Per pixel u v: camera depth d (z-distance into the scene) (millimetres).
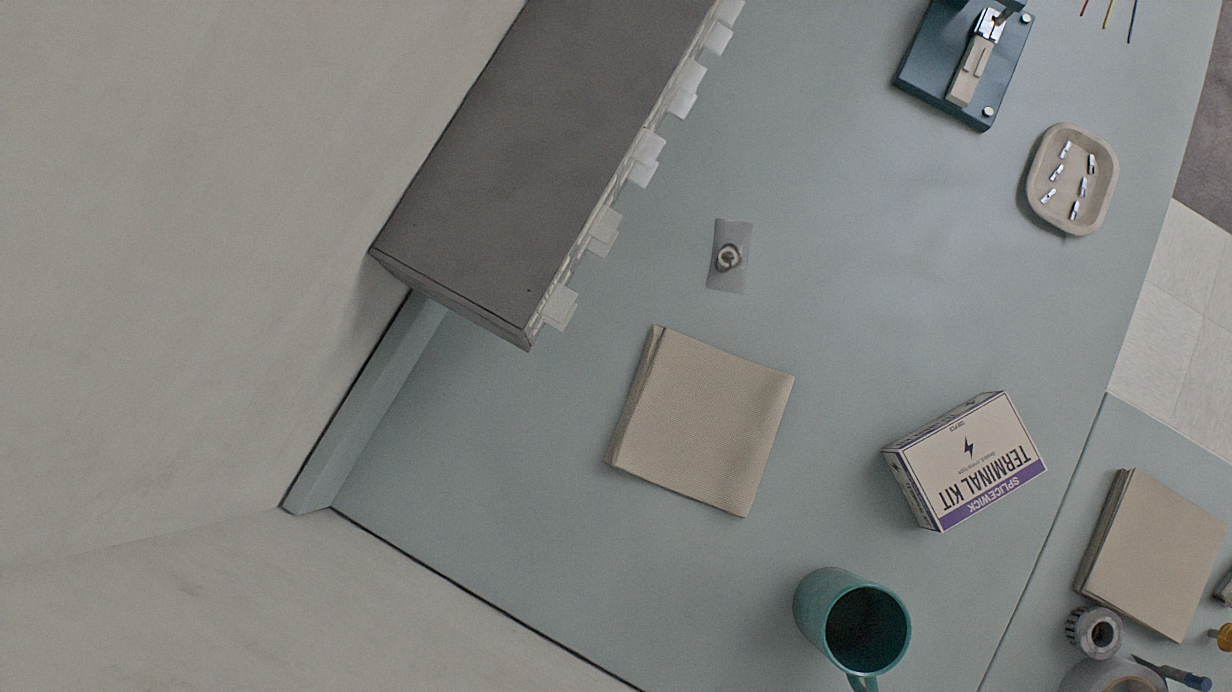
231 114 313
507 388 741
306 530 623
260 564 497
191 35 266
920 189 778
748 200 778
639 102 553
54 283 262
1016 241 765
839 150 788
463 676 503
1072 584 690
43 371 279
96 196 262
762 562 704
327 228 457
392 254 532
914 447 679
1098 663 654
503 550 710
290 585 491
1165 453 716
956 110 779
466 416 736
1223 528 679
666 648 689
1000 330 746
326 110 385
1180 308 1647
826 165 784
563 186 540
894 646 610
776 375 722
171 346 360
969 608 690
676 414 727
